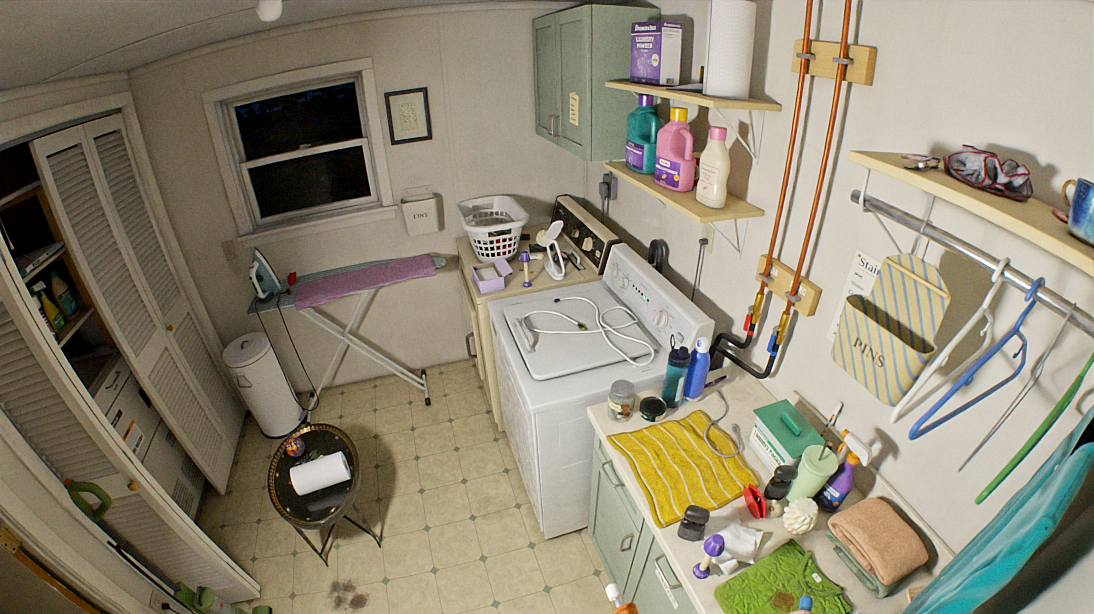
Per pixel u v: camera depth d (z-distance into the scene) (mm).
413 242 2451
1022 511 376
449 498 2068
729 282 1513
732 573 881
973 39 529
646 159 1539
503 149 2339
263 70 1693
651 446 1218
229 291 2187
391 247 2421
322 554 1754
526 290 1978
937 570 759
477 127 2227
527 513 1999
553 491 1647
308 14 1463
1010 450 609
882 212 625
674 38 1287
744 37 980
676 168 1355
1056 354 509
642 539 1174
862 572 804
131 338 1462
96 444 902
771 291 1310
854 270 980
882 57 740
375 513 1972
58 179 1030
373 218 2285
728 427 1272
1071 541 390
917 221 565
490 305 1866
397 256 2462
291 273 2180
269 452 2257
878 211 633
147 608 1037
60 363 778
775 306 1305
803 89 990
